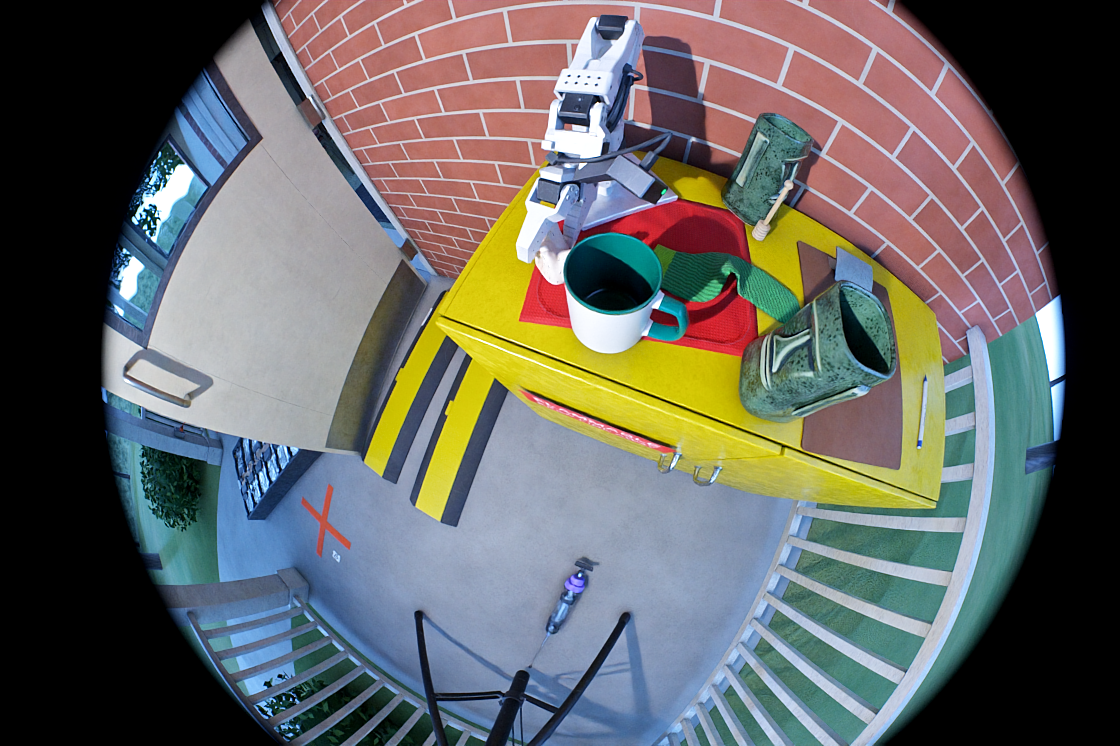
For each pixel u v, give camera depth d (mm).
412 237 1093
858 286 153
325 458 1113
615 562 974
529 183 403
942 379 276
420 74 352
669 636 850
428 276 1394
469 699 521
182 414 241
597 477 1080
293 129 367
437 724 333
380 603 890
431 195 777
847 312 183
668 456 685
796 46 149
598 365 310
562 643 860
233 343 428
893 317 317
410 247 1125
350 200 730
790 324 214
